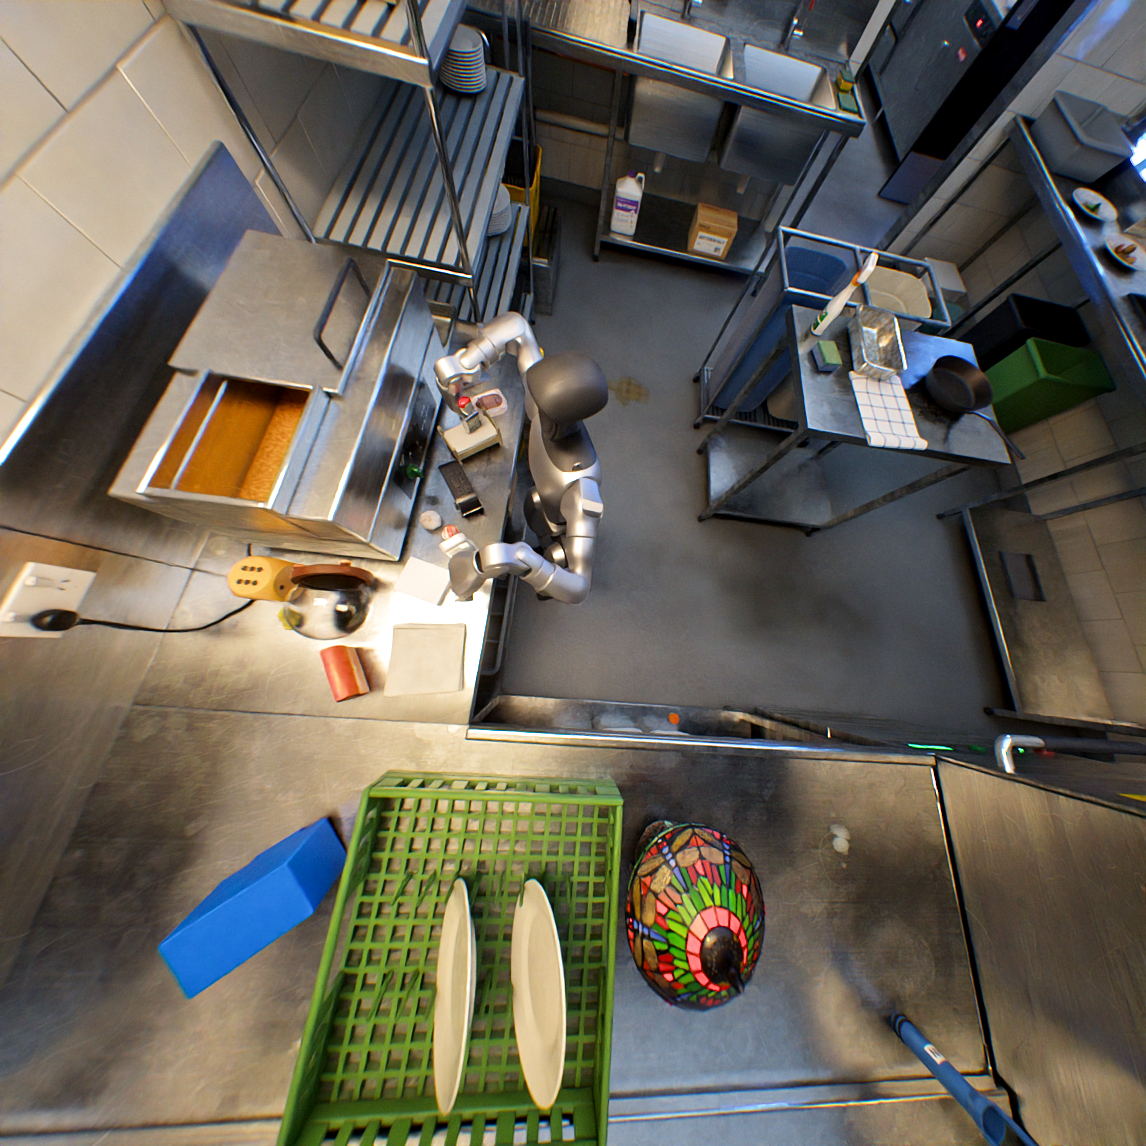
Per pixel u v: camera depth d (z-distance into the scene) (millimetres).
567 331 2231
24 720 509
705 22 1817
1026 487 1810
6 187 451
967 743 1060
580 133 2270
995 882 697
